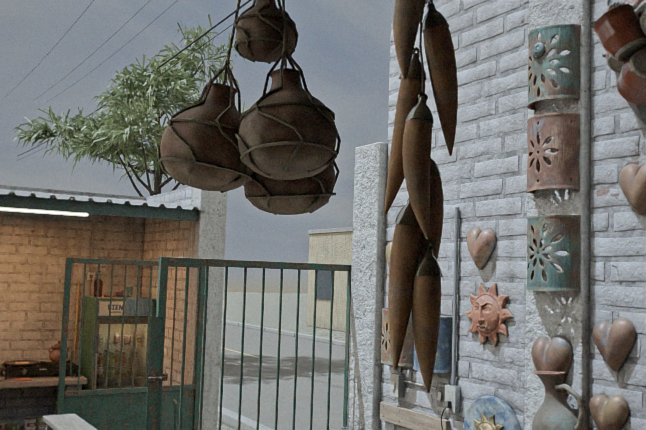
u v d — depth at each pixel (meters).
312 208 1.021
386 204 1.149
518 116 3.198
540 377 2.809
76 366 6.960
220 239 6.354
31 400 7.111
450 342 3.463
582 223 2.814
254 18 0.963
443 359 3.449
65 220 7.369
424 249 1.127
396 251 1.107
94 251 7.496
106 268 7.552
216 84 0.976
